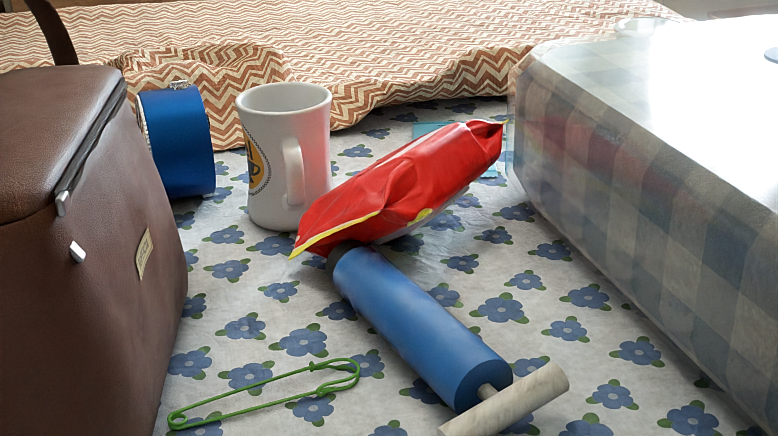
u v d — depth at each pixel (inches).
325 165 33.41
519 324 27.85
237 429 23.83
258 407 24.35
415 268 31.03
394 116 44.07
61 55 26.58
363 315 27.15
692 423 23.58
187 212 35.32
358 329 27.83
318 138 32.53
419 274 30.67
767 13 113.07
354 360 25.84
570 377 25.44
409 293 26.10
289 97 34.37
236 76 43.32
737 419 23.68
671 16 57.20
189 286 30.36
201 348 27.15
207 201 36.15
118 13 61.83
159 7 63.17
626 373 25.54
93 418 20.20
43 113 21.87
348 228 29.58
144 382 22.52
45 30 26.20
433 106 45.17
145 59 46.18
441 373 23.57
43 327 18.83
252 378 25.77
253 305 29.20
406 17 59.09
